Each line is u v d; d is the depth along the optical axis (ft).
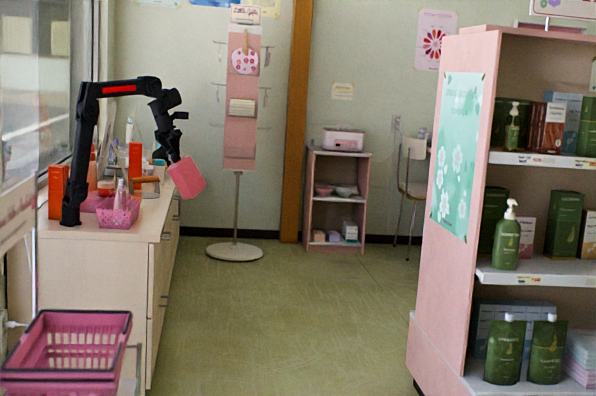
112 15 13.989
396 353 9.783
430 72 15.633
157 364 8.790
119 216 7.308
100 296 7.282
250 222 15.606
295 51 14.692
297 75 14.795
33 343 5.451
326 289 12.420
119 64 14.498
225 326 10.260
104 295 7.287
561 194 7.180
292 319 10.779
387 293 12.483
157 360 8.907
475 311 7.421
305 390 8.414
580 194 7.227
